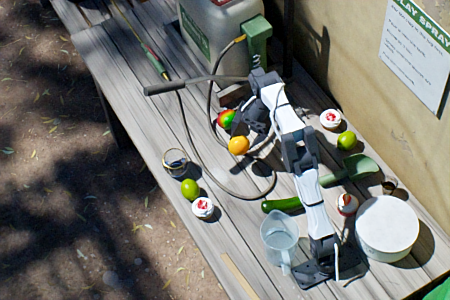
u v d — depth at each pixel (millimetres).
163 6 2860
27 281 3006
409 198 2268
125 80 2655
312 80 2576
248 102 2257
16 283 3005
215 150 2440
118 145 3322
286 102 2078
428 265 2134
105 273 2994
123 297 2926
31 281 3004
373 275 2142
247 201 2314
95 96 3548
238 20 2286
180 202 2335
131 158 3317
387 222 2133
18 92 3611
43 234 3128
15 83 3647
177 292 2917
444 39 1746
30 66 3705
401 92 2074
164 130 2507
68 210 3186
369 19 2052
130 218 3135
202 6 2301
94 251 3058
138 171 3273
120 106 2587
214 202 2323
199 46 2504
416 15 1808
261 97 2149
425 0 1763
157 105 2574
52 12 3922
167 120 2531
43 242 3105
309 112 2496
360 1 2052
